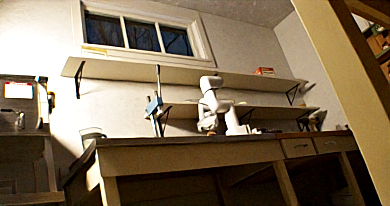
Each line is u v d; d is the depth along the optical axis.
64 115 2.193
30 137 1.537
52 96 1.854
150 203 2.225
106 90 2.471
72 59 2.182
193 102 2.535
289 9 3.947
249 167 2.300
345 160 2.521
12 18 2.308
